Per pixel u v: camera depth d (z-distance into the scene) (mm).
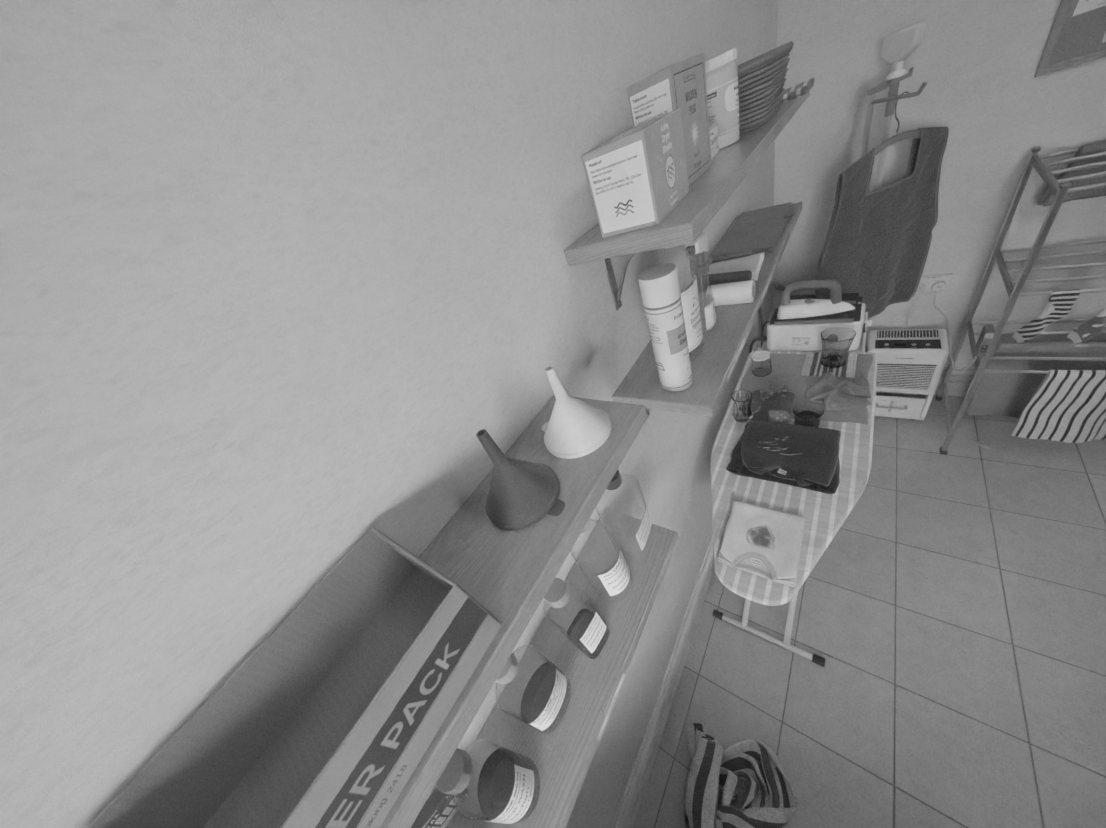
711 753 1226
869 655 1330
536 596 348
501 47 433
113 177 223
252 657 298
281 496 313
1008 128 1328
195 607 278
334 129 310
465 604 288
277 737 320
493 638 321
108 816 243
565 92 531
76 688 237
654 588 627
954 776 1069
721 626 1563
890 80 1274
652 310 589
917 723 1170
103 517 236
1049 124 1277
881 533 1614
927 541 1531
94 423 229
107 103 217
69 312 216
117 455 238
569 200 569
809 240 1880
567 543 381
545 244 538
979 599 1338
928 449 1821
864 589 1483
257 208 277
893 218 1440
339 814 223
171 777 267
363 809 236
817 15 1385
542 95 495
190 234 251
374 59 328
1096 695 1088
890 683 1258
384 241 355
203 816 284
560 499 417
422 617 360
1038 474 1571
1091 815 950
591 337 668
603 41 586
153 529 255
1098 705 1074
